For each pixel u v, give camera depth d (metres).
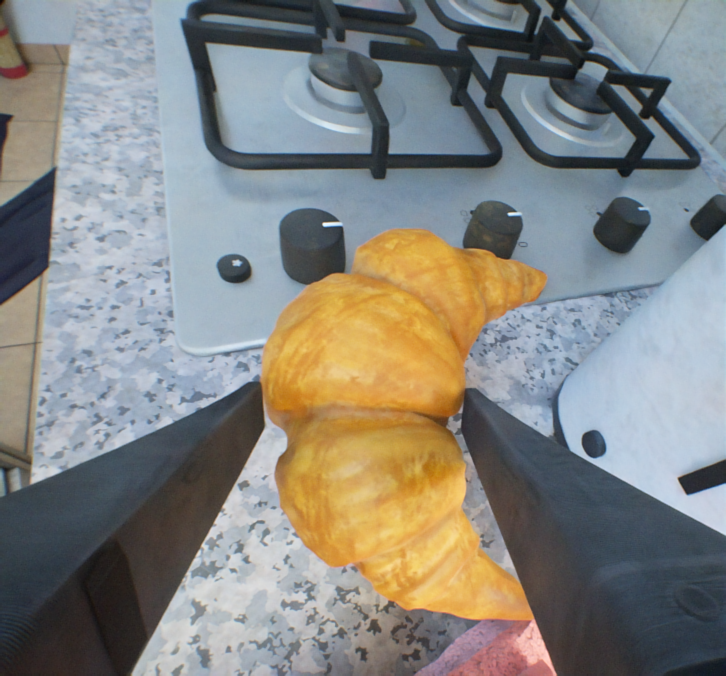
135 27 0.318
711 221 0.345
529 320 0.265
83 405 0.174
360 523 0.093
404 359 0.104
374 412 0.106
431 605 0.109
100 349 0.188
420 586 0.103
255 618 0.153
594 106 0.383
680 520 0.060
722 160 0.460
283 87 0.312
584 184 0.354
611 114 0.432
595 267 0.299
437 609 0.110
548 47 0.450
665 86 0.426
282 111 0.301
